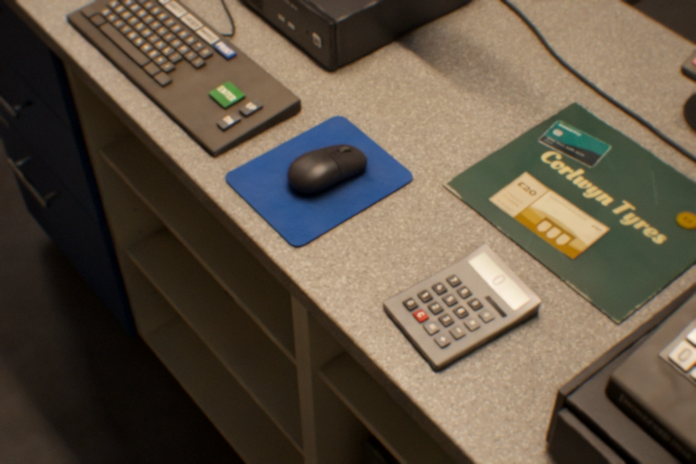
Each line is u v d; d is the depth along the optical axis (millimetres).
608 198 1309
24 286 2415
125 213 1928
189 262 1963
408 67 1490
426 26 1558
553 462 1056
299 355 1428
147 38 1492
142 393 2218
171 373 2254
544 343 1158
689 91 1462
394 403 1393
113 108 1457
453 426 1083
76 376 2245
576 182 1328
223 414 2060
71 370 2256
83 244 2131
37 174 2157
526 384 1120
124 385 2231
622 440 955
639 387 958
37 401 2200
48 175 2075
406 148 1374
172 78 1443
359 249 1250
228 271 1599
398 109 1427
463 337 1145
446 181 1327
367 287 1210
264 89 1419
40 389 2221
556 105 1437
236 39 1530
